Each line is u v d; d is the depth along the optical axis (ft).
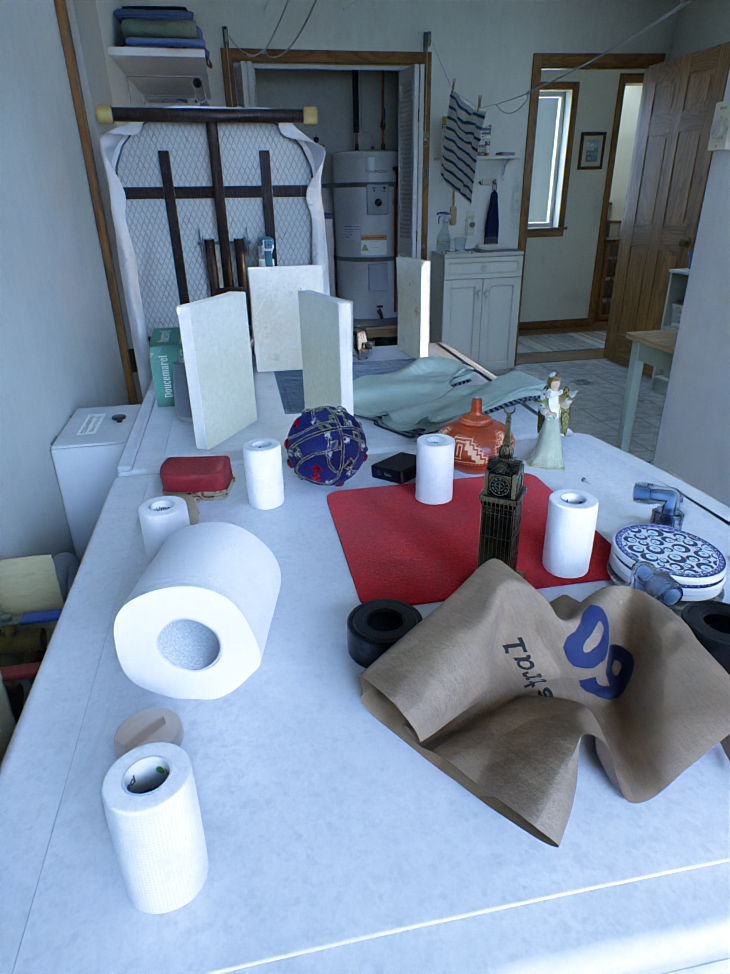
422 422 3.238
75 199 4.600
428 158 14.532
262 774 1.373
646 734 1.347
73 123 4.807
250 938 1.077
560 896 1.135
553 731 1.255
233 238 4.818
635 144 15.548
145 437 3.348
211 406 3.124
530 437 3.283
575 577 2.013
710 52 12.888
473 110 11.355
